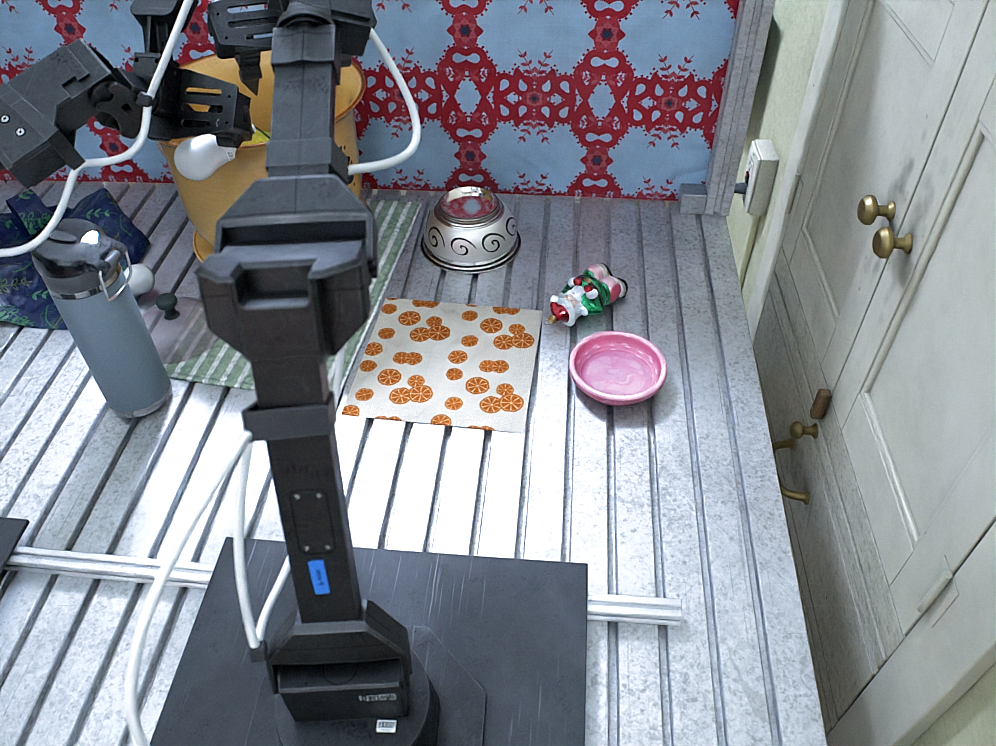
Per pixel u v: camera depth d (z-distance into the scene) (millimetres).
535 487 896
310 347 454
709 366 1030
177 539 441
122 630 786
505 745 669
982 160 697
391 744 592
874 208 855
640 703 720
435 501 898
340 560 524
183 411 983
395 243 1221
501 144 1260
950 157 740
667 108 1191
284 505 502
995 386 668
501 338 1070
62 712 714
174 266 1194
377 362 1040
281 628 569
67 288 817
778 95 1388
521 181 1305
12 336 1089
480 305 1119
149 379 944
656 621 770
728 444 937
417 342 1066
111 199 1258
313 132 531
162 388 971
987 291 685
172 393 1005
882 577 862
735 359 1039
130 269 867
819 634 1049
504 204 1193
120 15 1154
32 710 717
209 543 846
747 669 741
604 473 909
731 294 1133
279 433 470
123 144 1315
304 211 502
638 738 697
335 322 469
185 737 674
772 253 1336
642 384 996
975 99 695
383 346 1061
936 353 776
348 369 1027
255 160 956
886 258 883
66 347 1069
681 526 856
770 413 1318
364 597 771
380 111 1236
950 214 754
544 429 957
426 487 897
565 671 716
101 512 875
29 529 858
